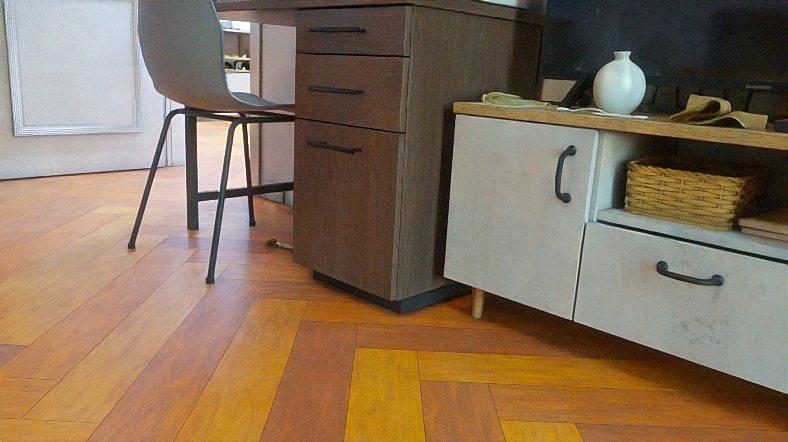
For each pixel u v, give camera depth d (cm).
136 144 326.9
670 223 117.2
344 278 158.9
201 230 220.8
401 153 140.6
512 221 136.4
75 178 300.1
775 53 115.8
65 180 294.2
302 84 160.6
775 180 137.6
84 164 310.2
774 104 135.8
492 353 135.8
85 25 297.2
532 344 141.5
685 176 115.4
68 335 133.3
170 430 101.3
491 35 154.8
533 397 118.1
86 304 150.3
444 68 144.9
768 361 103.8
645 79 133.4
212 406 109.1
